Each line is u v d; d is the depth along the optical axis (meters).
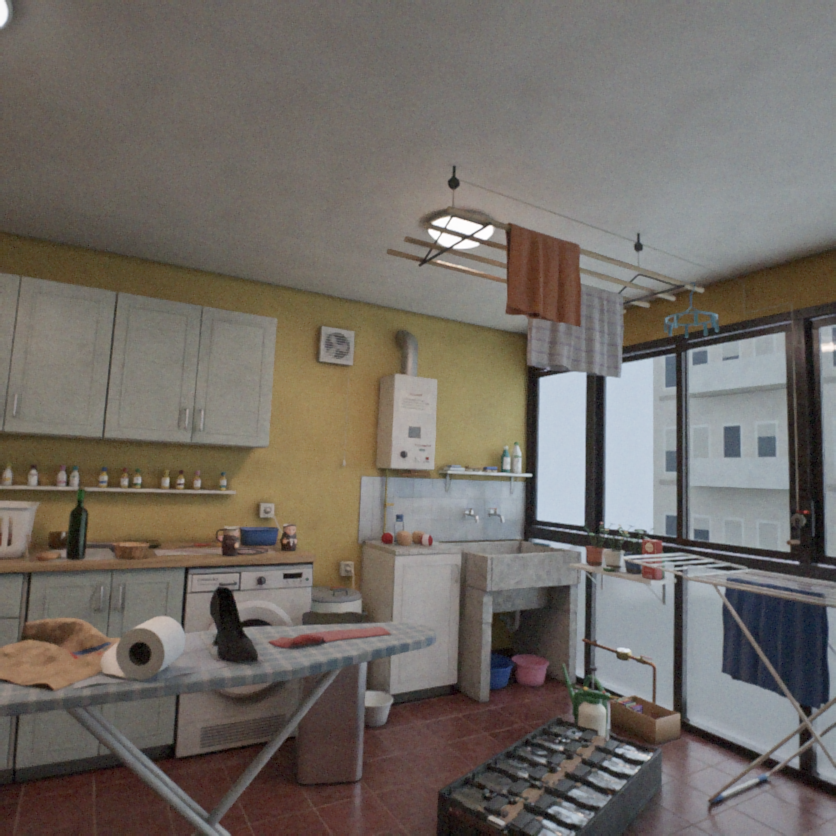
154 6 1.383
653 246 2.708
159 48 1.528
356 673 2.459
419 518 3.898
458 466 3.976
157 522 3.092
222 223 2.646
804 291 2.735
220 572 2.678
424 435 3.714
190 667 1.253
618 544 3.564
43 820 2.036
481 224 1.887
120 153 2.065
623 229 2.540
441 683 3.378
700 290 2.418
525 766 2.346
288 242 2.844
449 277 3.260
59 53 1.553
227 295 3.364
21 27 1.457
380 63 1.563
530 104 1.712
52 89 1.709
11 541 2.446
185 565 2.577
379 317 3.859
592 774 2.293
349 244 2.841
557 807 2.047
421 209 2.433
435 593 3.400
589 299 2.469
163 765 2.478
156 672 1.155
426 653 3.342
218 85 1.676
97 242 2.923
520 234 1.912
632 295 3.436
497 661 3.814
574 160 2.006
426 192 2.283
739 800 2.363
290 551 2.979
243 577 2.720
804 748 2.440
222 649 1.315
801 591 2.196
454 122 1.817
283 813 2.171
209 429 2.957
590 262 2.945
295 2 1.361
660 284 3.223
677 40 1.428
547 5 1.341
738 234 2.531
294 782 2.397
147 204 2.473
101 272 3.037
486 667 3.376
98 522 2.951
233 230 2.721
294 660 1.336
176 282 3.226
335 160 2.071
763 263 2.846
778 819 2.226
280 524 3.429
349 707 2.440
